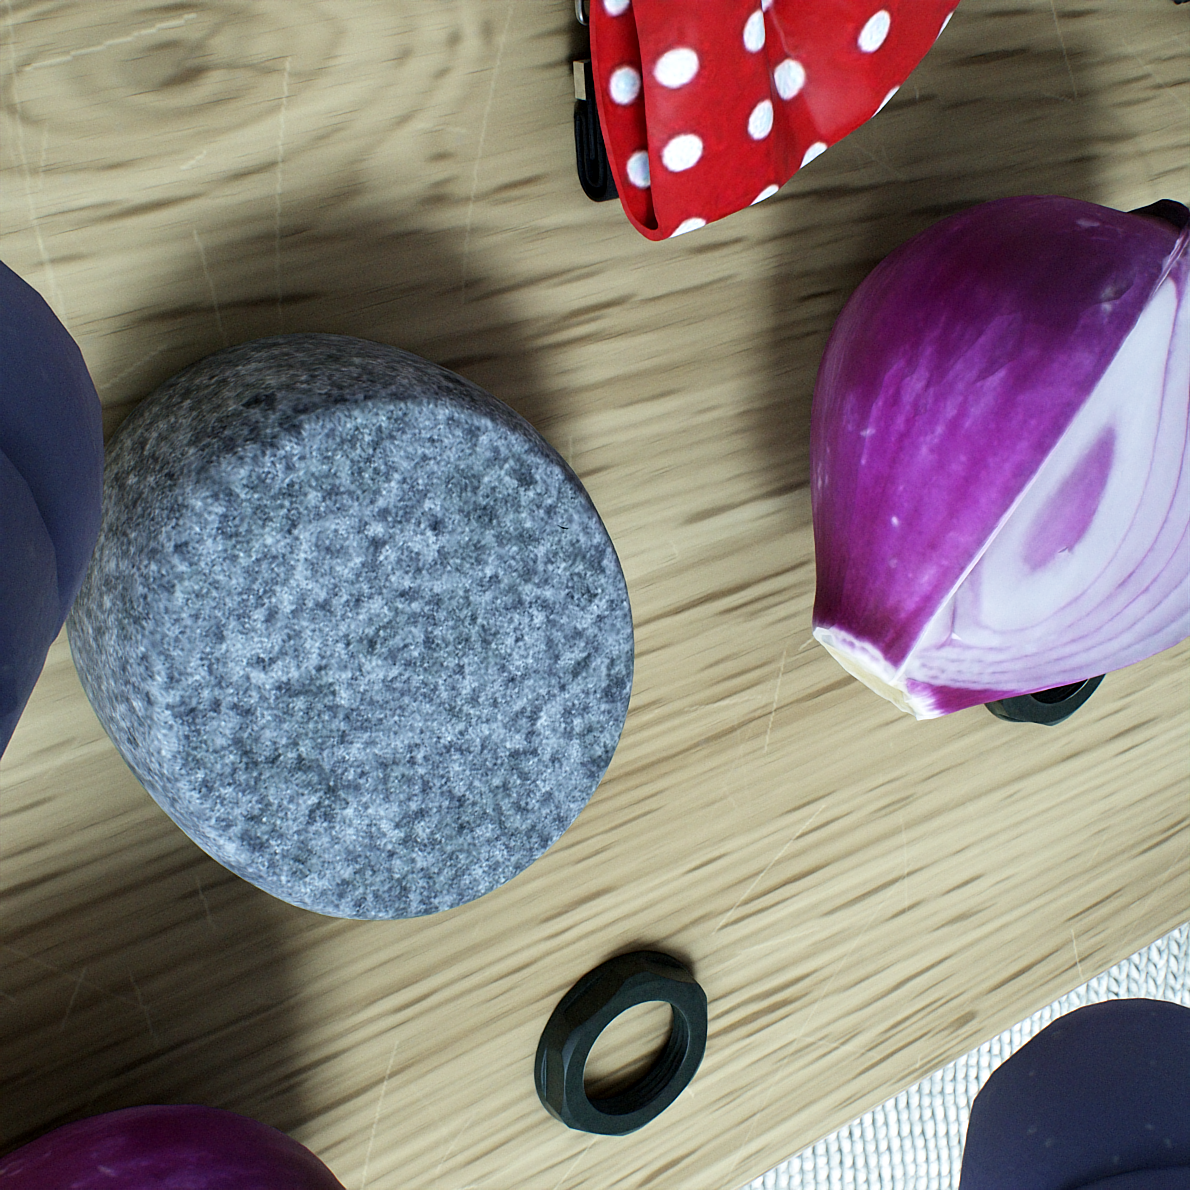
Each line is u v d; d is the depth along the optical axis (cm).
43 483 5.5
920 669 25.4
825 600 25.6
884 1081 35.5
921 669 25.4
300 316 23.2
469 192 23.9
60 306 21.4
